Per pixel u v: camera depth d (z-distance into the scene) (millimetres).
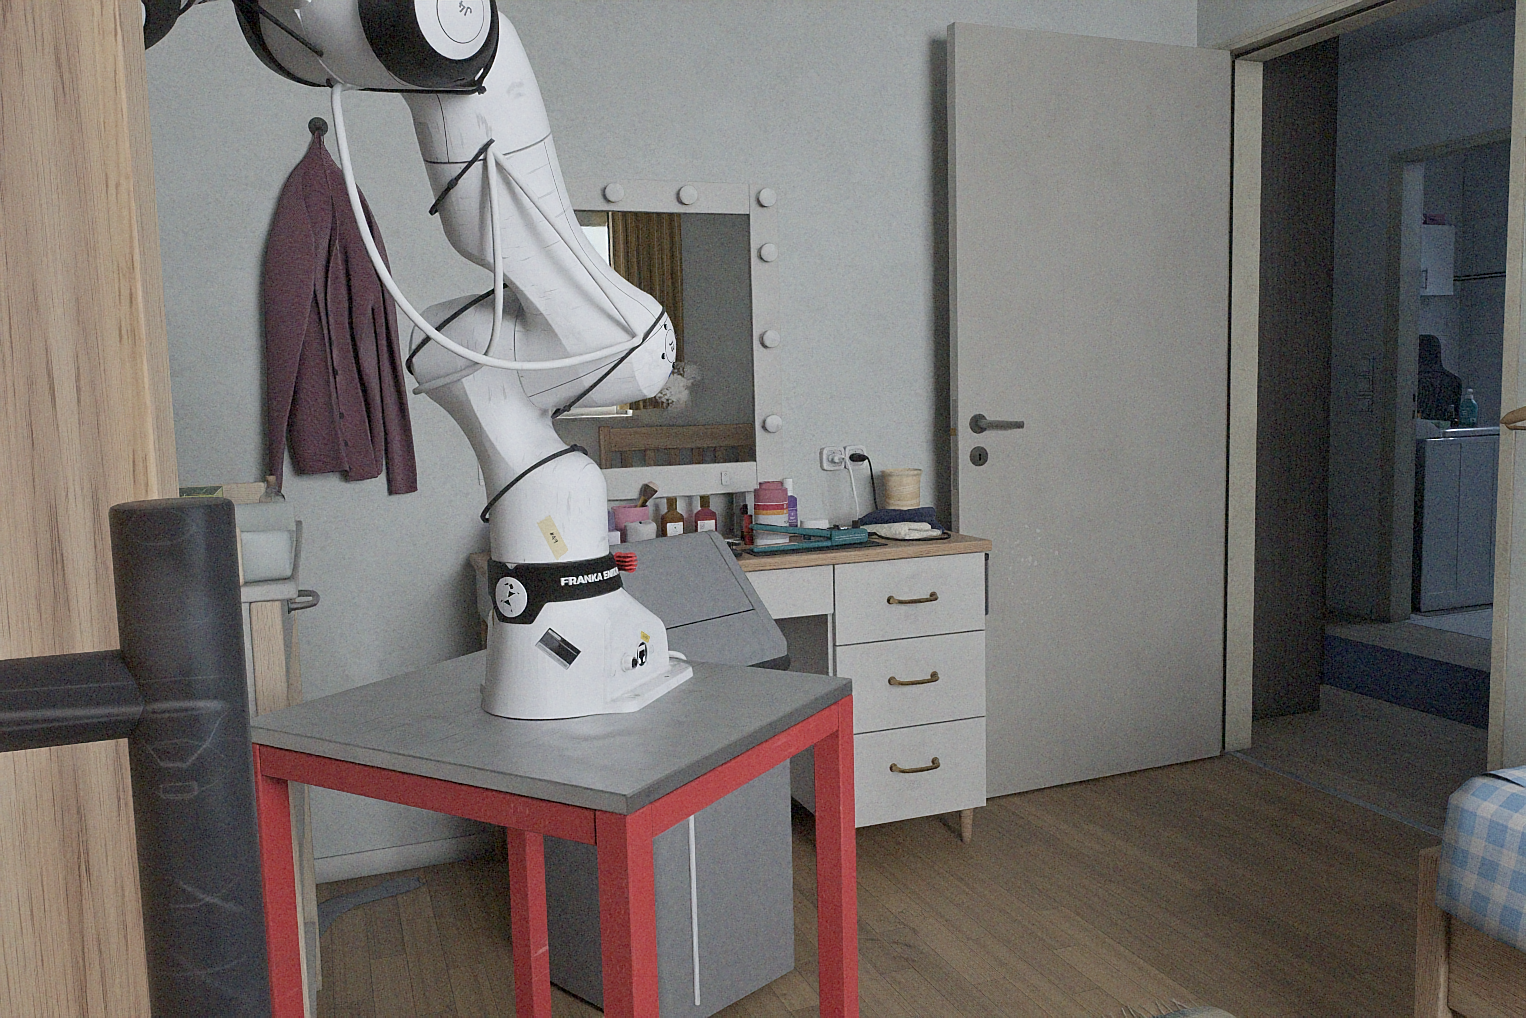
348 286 2666
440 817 2869
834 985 1213
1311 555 3896
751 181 3003
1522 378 2578
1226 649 3527
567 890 2190
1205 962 2296
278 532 1499
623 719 1072
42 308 292
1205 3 3399
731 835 2132
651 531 2699
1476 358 7337
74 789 292
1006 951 2361
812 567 2658
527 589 1077
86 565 325
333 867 2779
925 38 3138
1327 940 2371
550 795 910
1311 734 3710
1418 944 1726
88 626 322
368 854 2805
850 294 3127
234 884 127
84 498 329
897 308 3178
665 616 2078
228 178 2584
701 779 963
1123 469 3280
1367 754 3504
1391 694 4120
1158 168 3238
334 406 2591
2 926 224
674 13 2897
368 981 2307
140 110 436
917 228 3178
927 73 3149
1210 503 3410
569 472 1083
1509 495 2613
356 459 2665
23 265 275
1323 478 3885
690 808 950
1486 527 5569
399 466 2733
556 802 913
